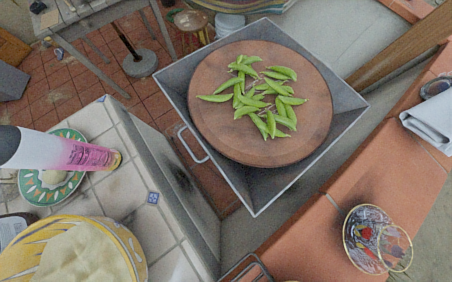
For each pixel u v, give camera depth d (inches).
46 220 6.57
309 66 11.57
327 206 9.20
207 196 23.17
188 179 21.14
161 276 8.84
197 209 15.79
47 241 7.67
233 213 22.05
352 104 10.78
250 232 13.27
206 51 11.76
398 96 15.66
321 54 32.87
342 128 9.65
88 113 12.48
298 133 9.95
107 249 8.14
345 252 8.33
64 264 7.64
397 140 10.74
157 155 15.49
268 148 9.60
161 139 22.27
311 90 11.08
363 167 10.03
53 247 7.88
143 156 11.97
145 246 9.37
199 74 11.25
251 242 11.65
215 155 9.30
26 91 52.53
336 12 25.29
